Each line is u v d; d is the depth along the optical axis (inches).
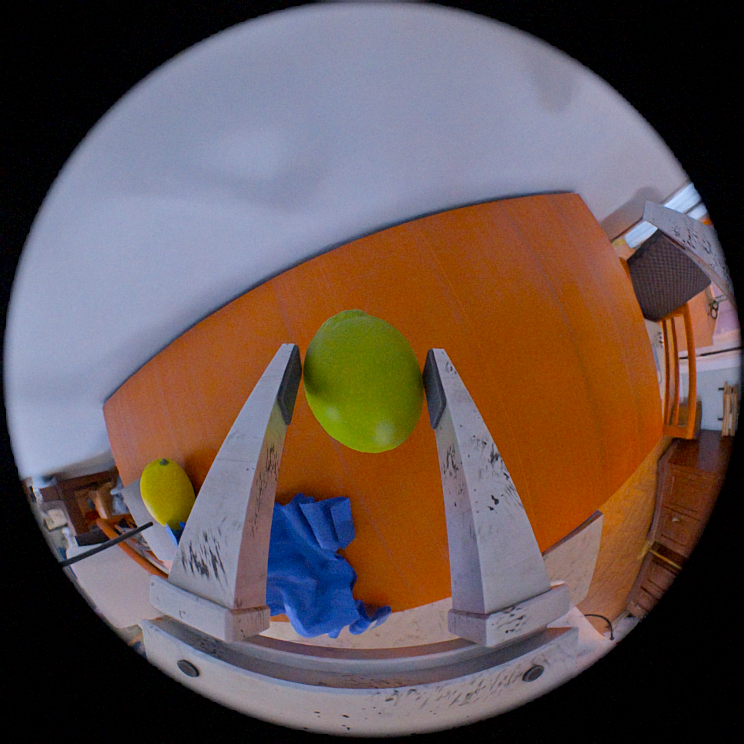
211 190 4.70
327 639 11.82
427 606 11.77
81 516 16.48
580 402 8.92
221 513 2.20
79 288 3.64
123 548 15.67
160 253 5.55
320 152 5.20
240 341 10.05
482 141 5.92
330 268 10.01
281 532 8.95
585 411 8.86
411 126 4.99
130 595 12.40
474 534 2.26
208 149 3.38
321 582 8.58
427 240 9.84
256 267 9.39
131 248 4.45
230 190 5.10
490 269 9.59
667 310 16.99
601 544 32.15
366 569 9.01
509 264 9.56
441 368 4.25
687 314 13.25
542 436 8.97
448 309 9.59
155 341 9.84
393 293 9.77
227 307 10.22
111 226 3.18
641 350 8.70
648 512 30.54
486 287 9.55
